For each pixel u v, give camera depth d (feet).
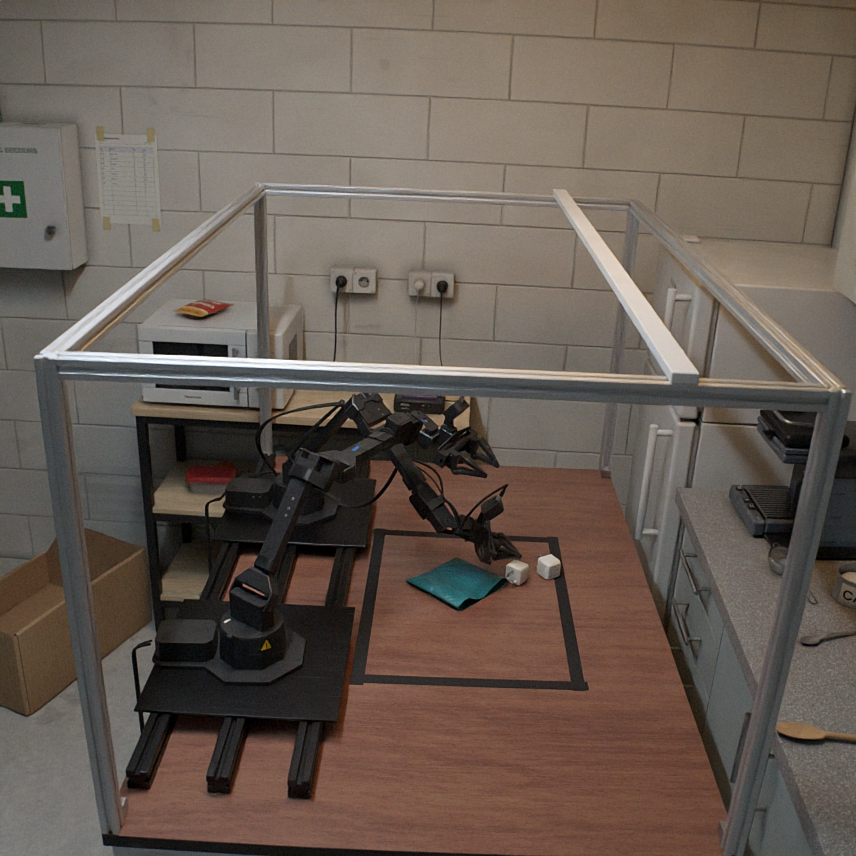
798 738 5.213
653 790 5.484
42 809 8.282
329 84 9.791
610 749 5.802
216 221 6.790
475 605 7.238
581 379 3.973
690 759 5.737
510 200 8.510
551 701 6.215
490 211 10.227
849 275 7.054
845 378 7.863
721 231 10.197
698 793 5.469
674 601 8.001
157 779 5.392
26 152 9.683
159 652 6.106
